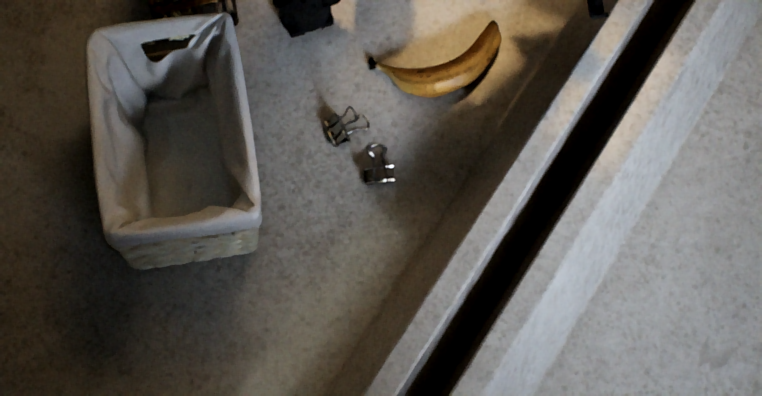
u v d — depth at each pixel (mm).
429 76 1364
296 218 1336
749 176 1368
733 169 1371
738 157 1376
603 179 1276
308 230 1332
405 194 1349
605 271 1324
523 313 1224
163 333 1288
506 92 1396
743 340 1303
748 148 1380
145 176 1271
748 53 1421
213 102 1350
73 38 1404
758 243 1341
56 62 1393
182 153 1345
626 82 2334
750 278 1327
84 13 1415
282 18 1405
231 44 1248
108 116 1244
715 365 1293
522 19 1429
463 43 1416
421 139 1373
